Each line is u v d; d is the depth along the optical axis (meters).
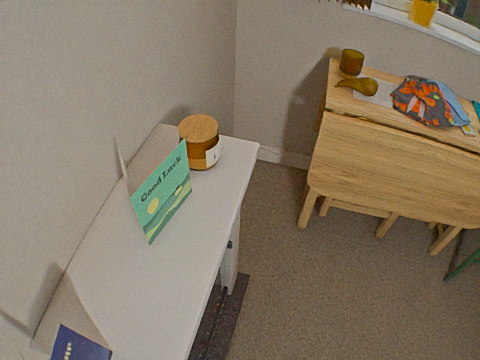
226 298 1.151
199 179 0.623
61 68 0.367
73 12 0.347
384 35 1.038
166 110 0.772
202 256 0.512
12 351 0.249
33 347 0.366
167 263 0.499
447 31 0.959
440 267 1.302
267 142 1.641
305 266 1.315
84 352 0.303
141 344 0.403
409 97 0.890
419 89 0.898
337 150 0.948
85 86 0.436
